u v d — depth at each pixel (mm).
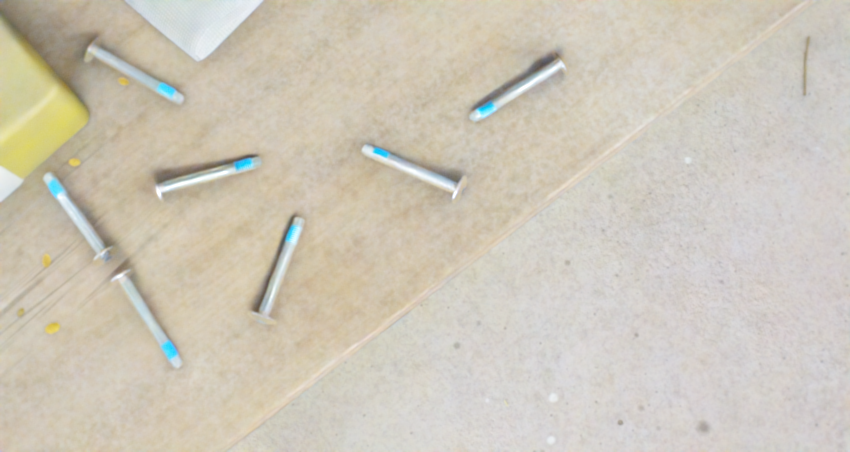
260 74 723
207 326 702
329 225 708
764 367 905
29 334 705
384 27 725
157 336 696
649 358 909
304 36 726
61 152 720
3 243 714
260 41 726
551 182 708
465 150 712
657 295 916
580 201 928
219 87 723
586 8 722
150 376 699
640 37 718
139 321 704
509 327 916
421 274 702
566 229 926
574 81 716
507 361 913
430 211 708
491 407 908
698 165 929
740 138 931
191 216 712
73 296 708
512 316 917
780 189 924
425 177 703
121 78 724
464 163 711
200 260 708
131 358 701
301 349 699
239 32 727
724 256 918
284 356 698
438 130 714
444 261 703
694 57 715
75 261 711
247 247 708
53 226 714
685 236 922
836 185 923
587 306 917
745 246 919
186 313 704
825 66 937
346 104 719
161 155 718
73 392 700
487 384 911
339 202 710
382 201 709
